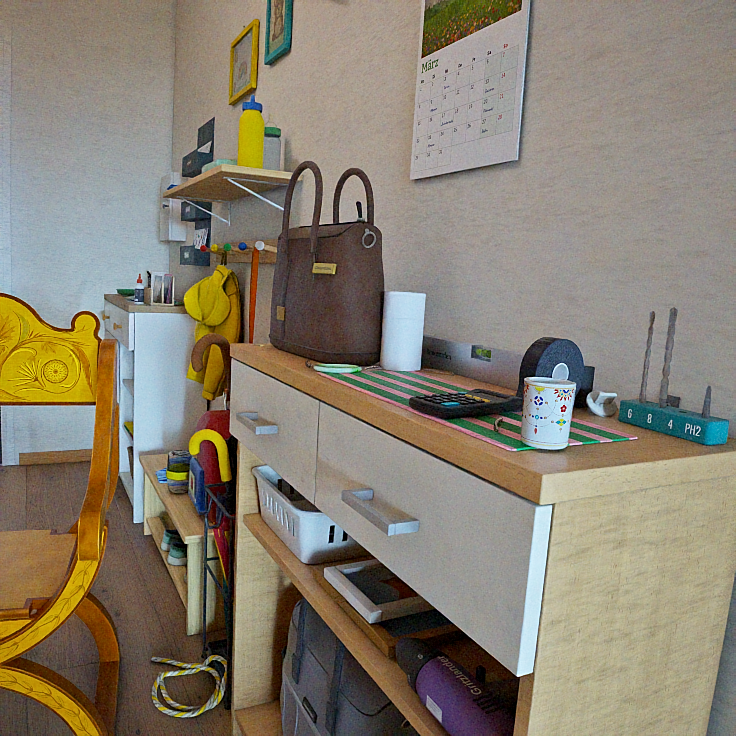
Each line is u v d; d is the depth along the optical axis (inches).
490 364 36.96
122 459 114.26
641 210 30.20
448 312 44.40
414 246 48.15
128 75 122.29
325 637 45.98
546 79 35.57
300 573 41.76
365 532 30.24
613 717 23.41
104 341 57.69
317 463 35.14
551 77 35.22
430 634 33.95
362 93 55.16
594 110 32.58
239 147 65.41
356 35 56.00
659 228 29.34
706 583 24.72
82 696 47.56
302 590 40.36
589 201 33.05
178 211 115.45
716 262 26.87
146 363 96.86
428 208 46.39
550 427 22.09
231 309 84.72
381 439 28.74
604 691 22.90
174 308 97.42
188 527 69.69
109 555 88.06
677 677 24.87
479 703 25.80
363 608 35.04
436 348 41.83
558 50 34.69
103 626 61.04
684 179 28.12
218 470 69.71
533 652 20.98
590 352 33.19
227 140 92.34
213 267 99.87
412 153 47.44
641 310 30.33
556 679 21.60
